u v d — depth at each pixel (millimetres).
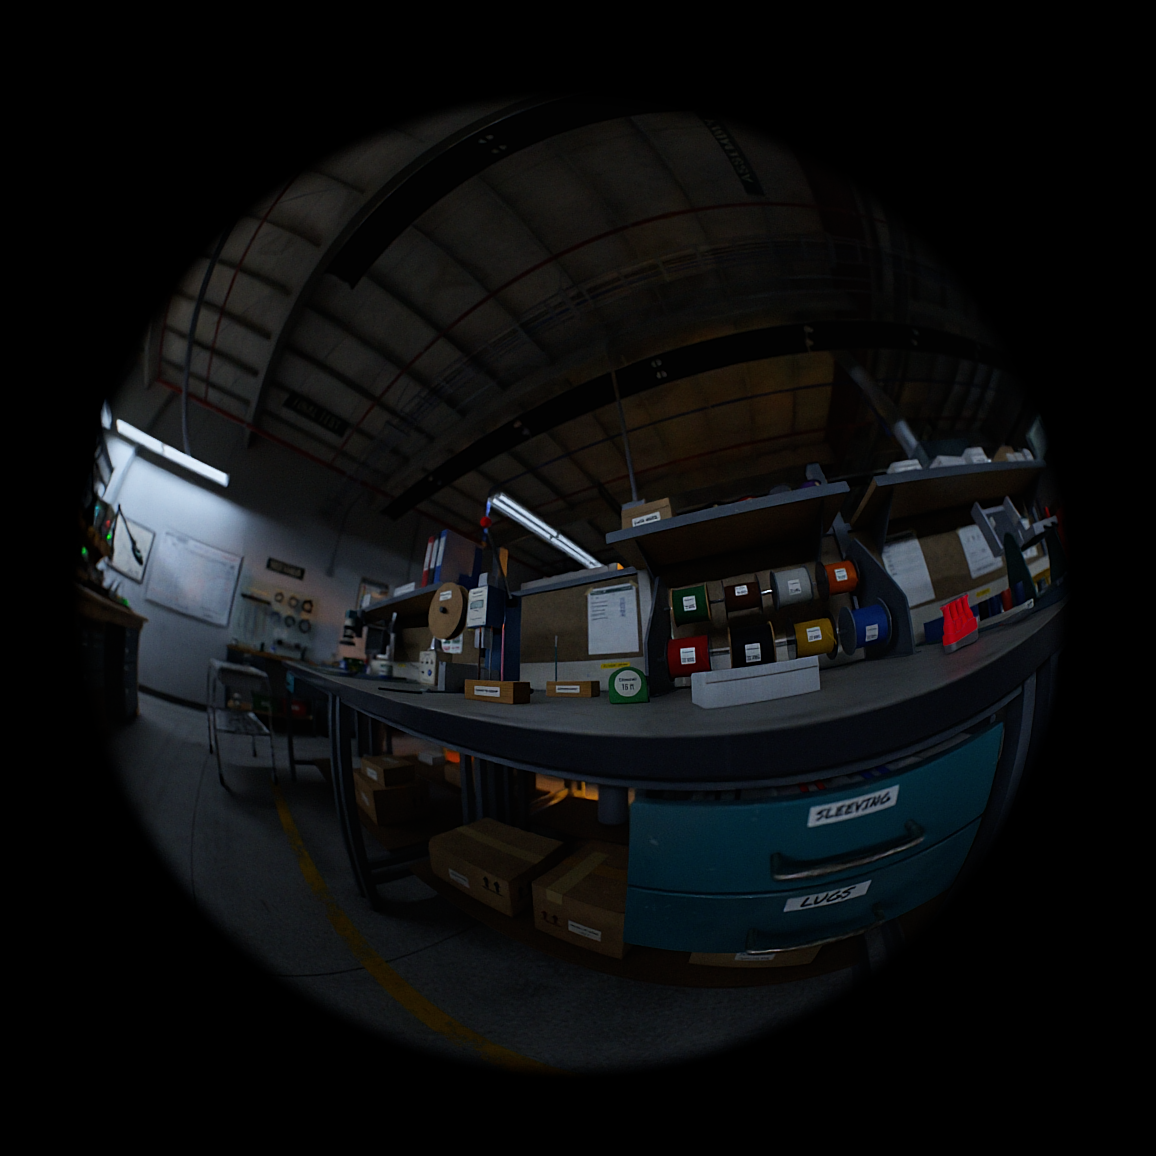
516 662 926
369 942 239
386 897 504
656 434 3339
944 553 452
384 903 466
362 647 3588
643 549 897
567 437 3435
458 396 2687
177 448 852
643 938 148
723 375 2355
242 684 999
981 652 78
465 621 975
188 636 1312
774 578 639
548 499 4765
